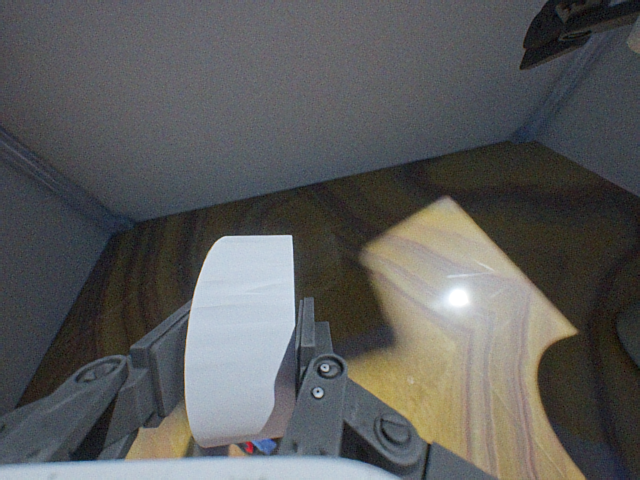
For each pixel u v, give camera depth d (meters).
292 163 0.731
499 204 0.645
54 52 0.437
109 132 0.559
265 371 0.085
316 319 0.496
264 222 0.714
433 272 0.535
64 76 0.465
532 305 0.463
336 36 0.499
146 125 0.563
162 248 0.694
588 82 0.651
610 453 0.326
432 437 0.356
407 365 0.421
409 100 0.645
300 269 0.585
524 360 0.406
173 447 0.387
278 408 0.087
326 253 0.607
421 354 0.430
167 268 0.640
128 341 0.516
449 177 0.745
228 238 0.125
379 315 0.486
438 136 0.762
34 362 0.500
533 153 0.771
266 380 0.085
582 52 0.625
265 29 0.468
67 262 0.610
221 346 0.084
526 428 0.351
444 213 0.648
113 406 0.061
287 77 0.541
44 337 0.527
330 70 0.548
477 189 0.694
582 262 0.508
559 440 0.339
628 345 0.387
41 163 0.572
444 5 0.496
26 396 0.468
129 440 0.065
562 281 0.486
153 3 0.412
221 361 0.083
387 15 0.489
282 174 0.757
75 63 0.454
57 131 0.537
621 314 0.416
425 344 0.440
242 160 0.688
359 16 0.481
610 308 0.443
